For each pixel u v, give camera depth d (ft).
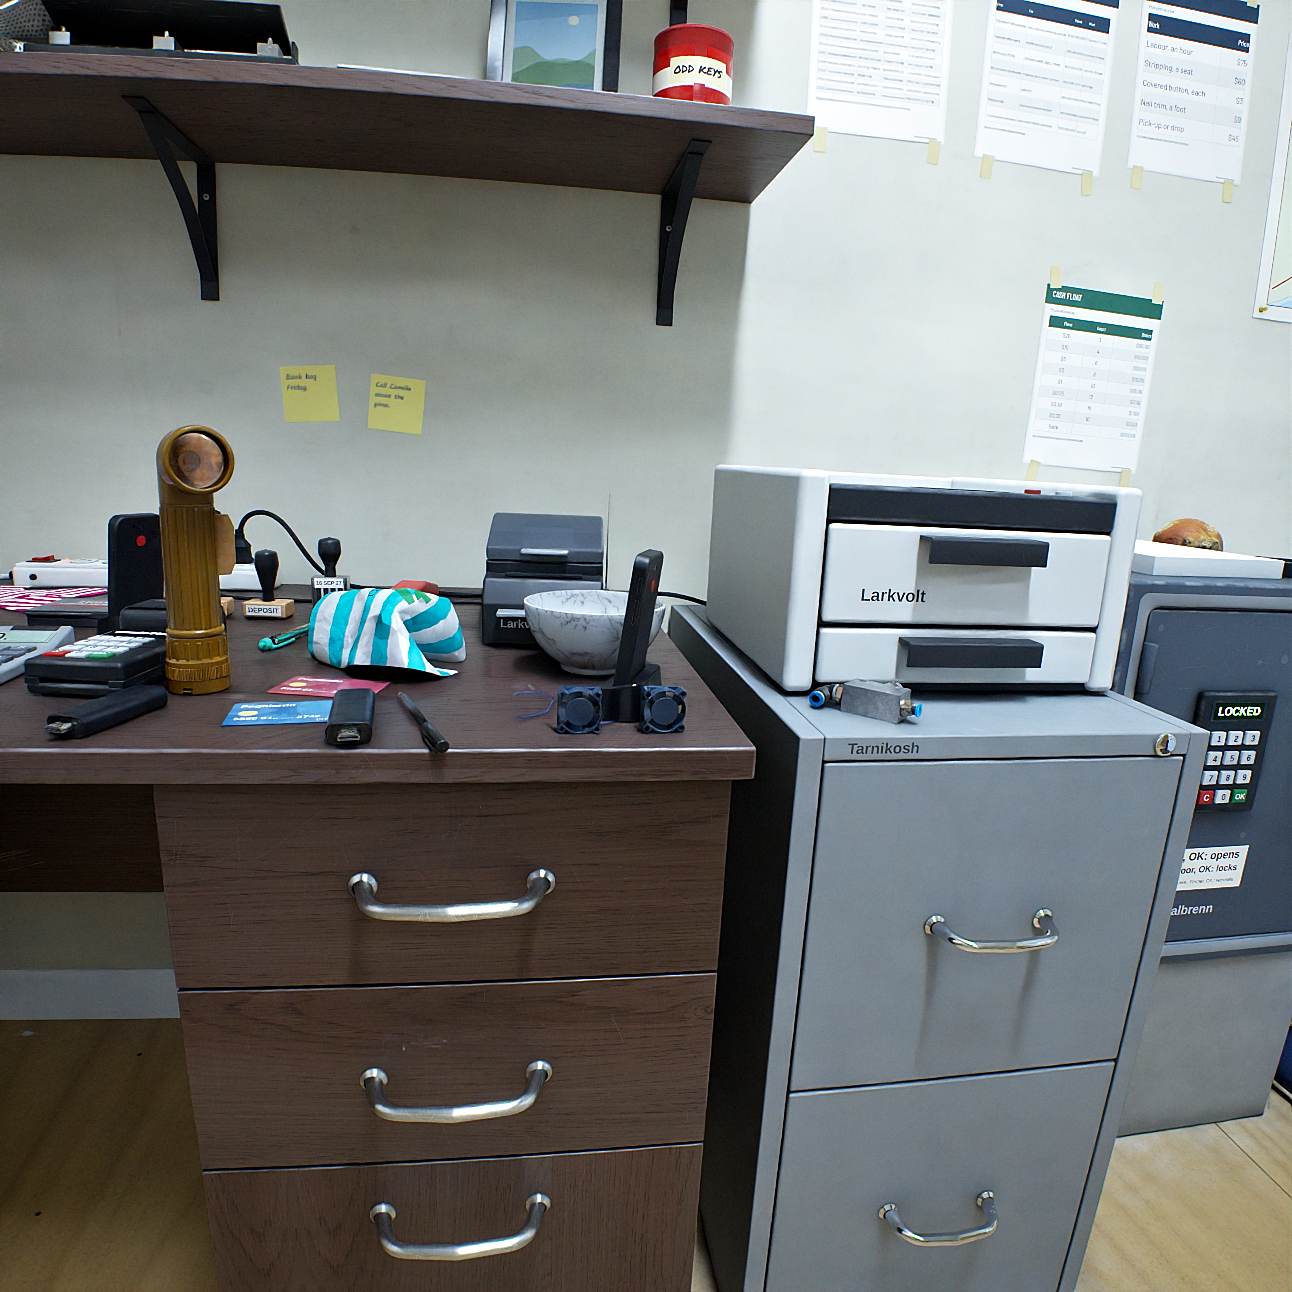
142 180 3.435
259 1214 2.089
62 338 3.529
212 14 2.692
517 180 3.621
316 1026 1.987
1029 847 2.402
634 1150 2.208
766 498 2.770
